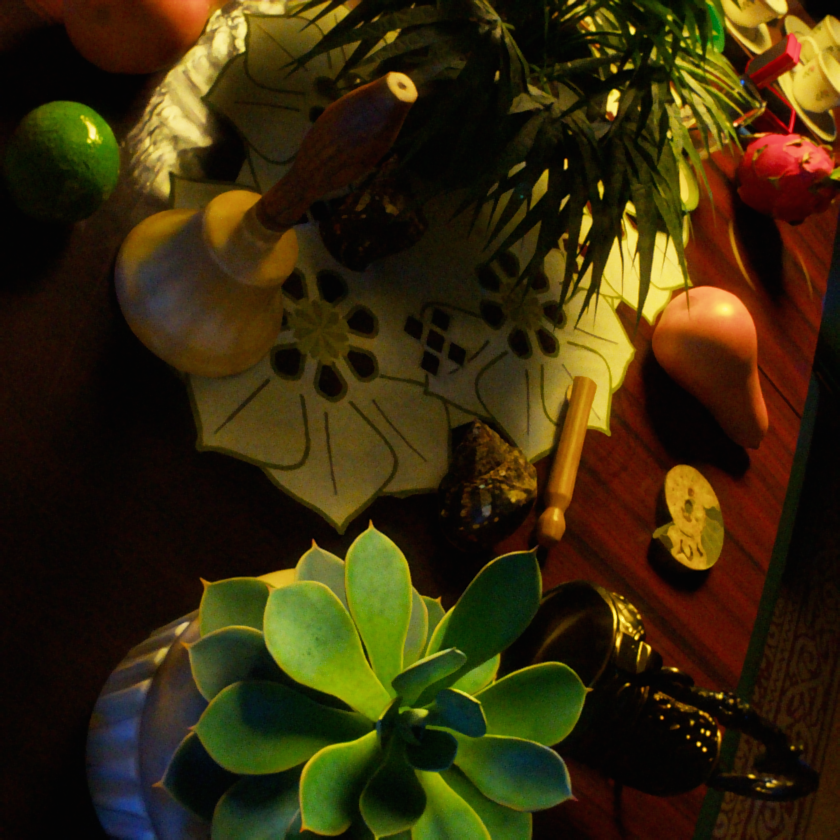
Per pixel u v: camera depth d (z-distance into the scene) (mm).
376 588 270
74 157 342
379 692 252
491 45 401
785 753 379
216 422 397
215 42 469
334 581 283
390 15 383
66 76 407
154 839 257
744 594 580
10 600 320
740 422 598
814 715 1595
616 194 452
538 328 542
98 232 392
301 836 231
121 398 374
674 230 482
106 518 354
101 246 391
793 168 686
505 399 506
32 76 395
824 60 900
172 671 257
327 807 216
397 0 420
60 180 343
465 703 229
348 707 258
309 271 455
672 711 384
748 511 613
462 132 393
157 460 375
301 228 461
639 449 563
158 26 382
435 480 458
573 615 412
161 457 377
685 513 552
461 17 394
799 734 1549
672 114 418
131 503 362
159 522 367
